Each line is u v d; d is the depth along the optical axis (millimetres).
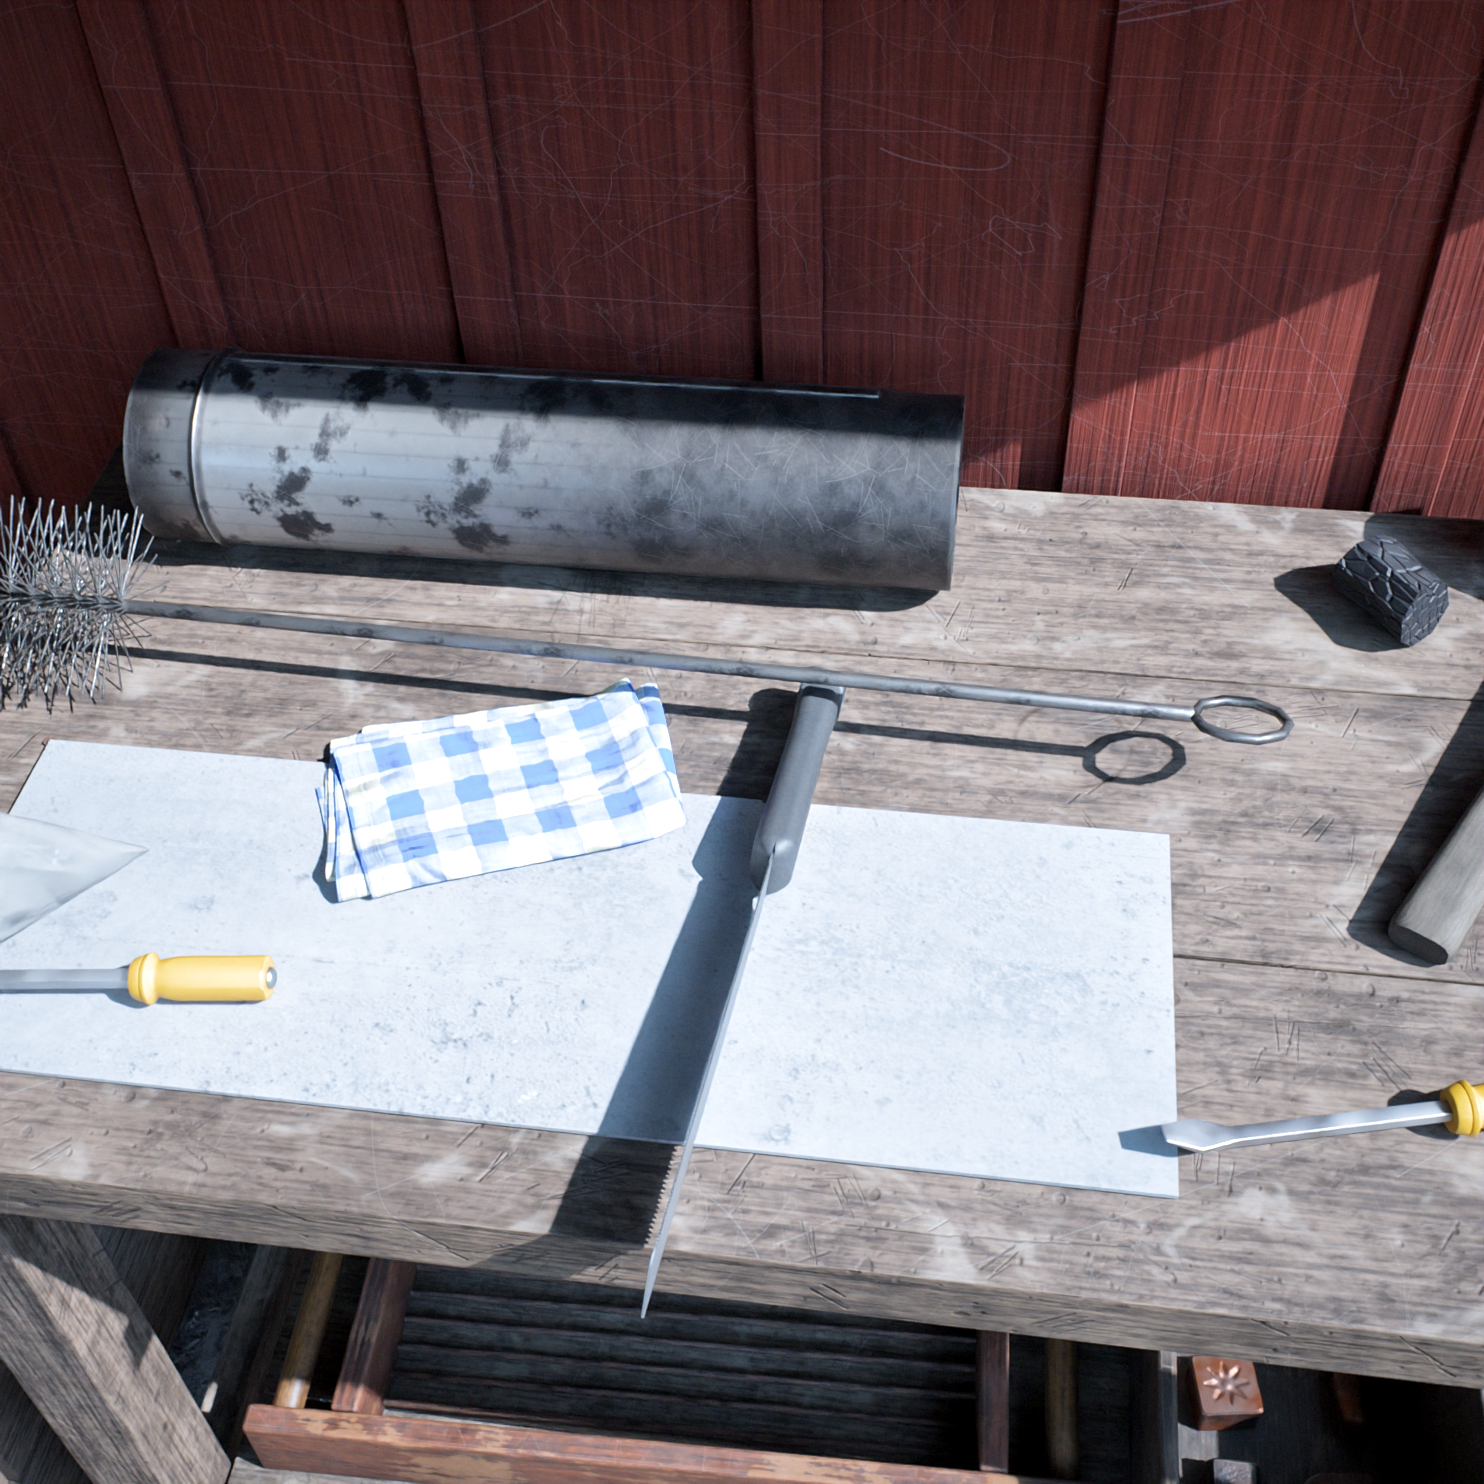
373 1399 1336
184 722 1067
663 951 934
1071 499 1181
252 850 990
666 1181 848
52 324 1242
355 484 1084
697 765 1029
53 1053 903
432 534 1098
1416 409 1128
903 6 1000
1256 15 976
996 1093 869
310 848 990
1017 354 1150
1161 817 991
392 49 1061
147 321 1229
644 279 1149
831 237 1109
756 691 1068
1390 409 1140
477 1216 838
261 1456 1322
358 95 1085
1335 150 1024
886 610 1114
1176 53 989
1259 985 912
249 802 1014
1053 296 1116
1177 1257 813
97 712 1075
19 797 1023
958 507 1179
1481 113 989
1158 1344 823
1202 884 958
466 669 1089
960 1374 1374
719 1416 1358
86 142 1135
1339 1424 1325
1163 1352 1214
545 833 974
